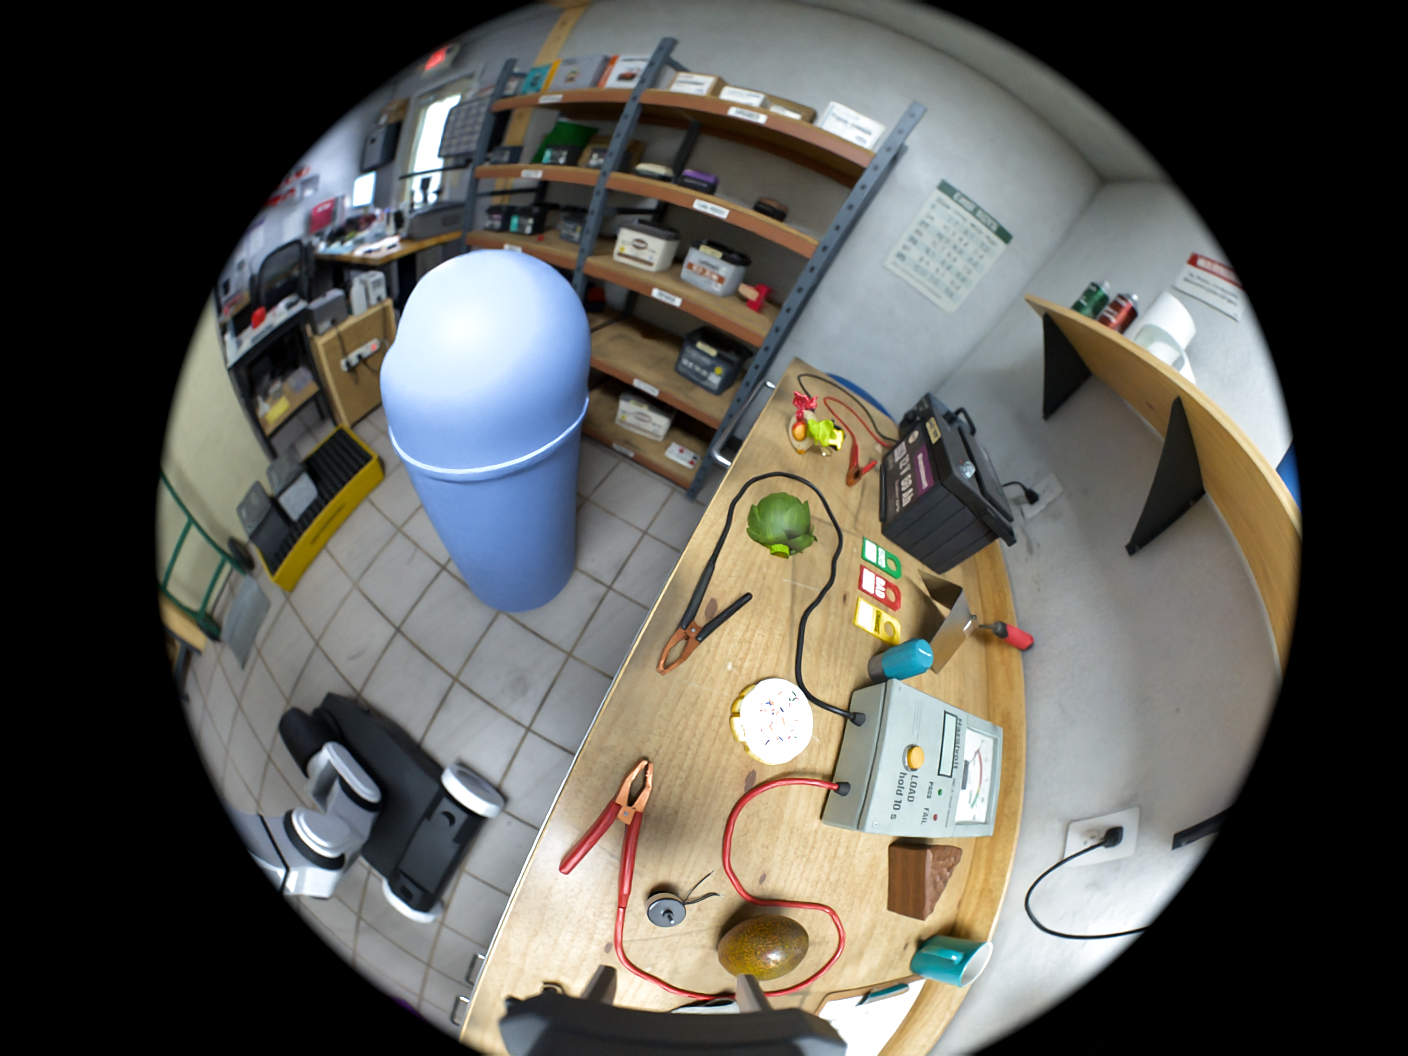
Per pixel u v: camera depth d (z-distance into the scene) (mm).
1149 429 281
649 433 1561
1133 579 281
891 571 520
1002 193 527
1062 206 405
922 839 287
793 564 449
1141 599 255
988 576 620
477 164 528
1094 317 345
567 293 453
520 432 491
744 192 911
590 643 1110
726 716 310
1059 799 232
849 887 232
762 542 438
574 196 1000
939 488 458
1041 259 644
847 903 219
